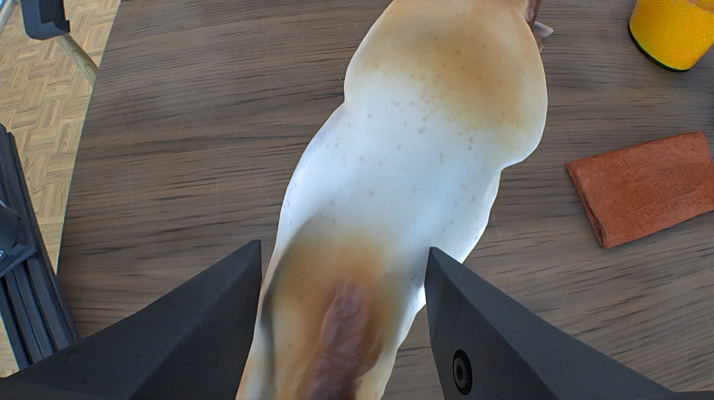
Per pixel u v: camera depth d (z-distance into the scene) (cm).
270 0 53.7
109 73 49.0
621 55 49.7
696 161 41.1
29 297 33.6
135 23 52.8
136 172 42.7
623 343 34.5
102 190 41.9
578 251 38.6
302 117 45.3
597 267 37.8
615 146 43.6
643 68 48.9
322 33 50.7
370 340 8.5
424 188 9.4
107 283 37.6
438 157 9.4
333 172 9.9
